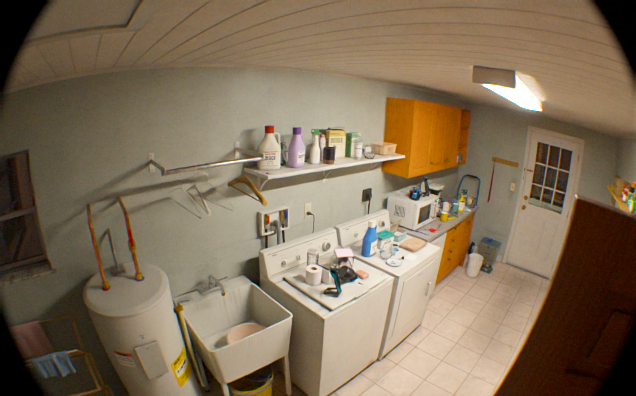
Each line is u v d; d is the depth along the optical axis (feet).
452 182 14.652
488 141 13.345
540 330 1.224
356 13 2.131
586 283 1.020
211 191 6.161
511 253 13.284
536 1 1.049
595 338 0.979
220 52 4.116
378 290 6.722
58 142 3.652
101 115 4.152
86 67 3.276
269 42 3.525
